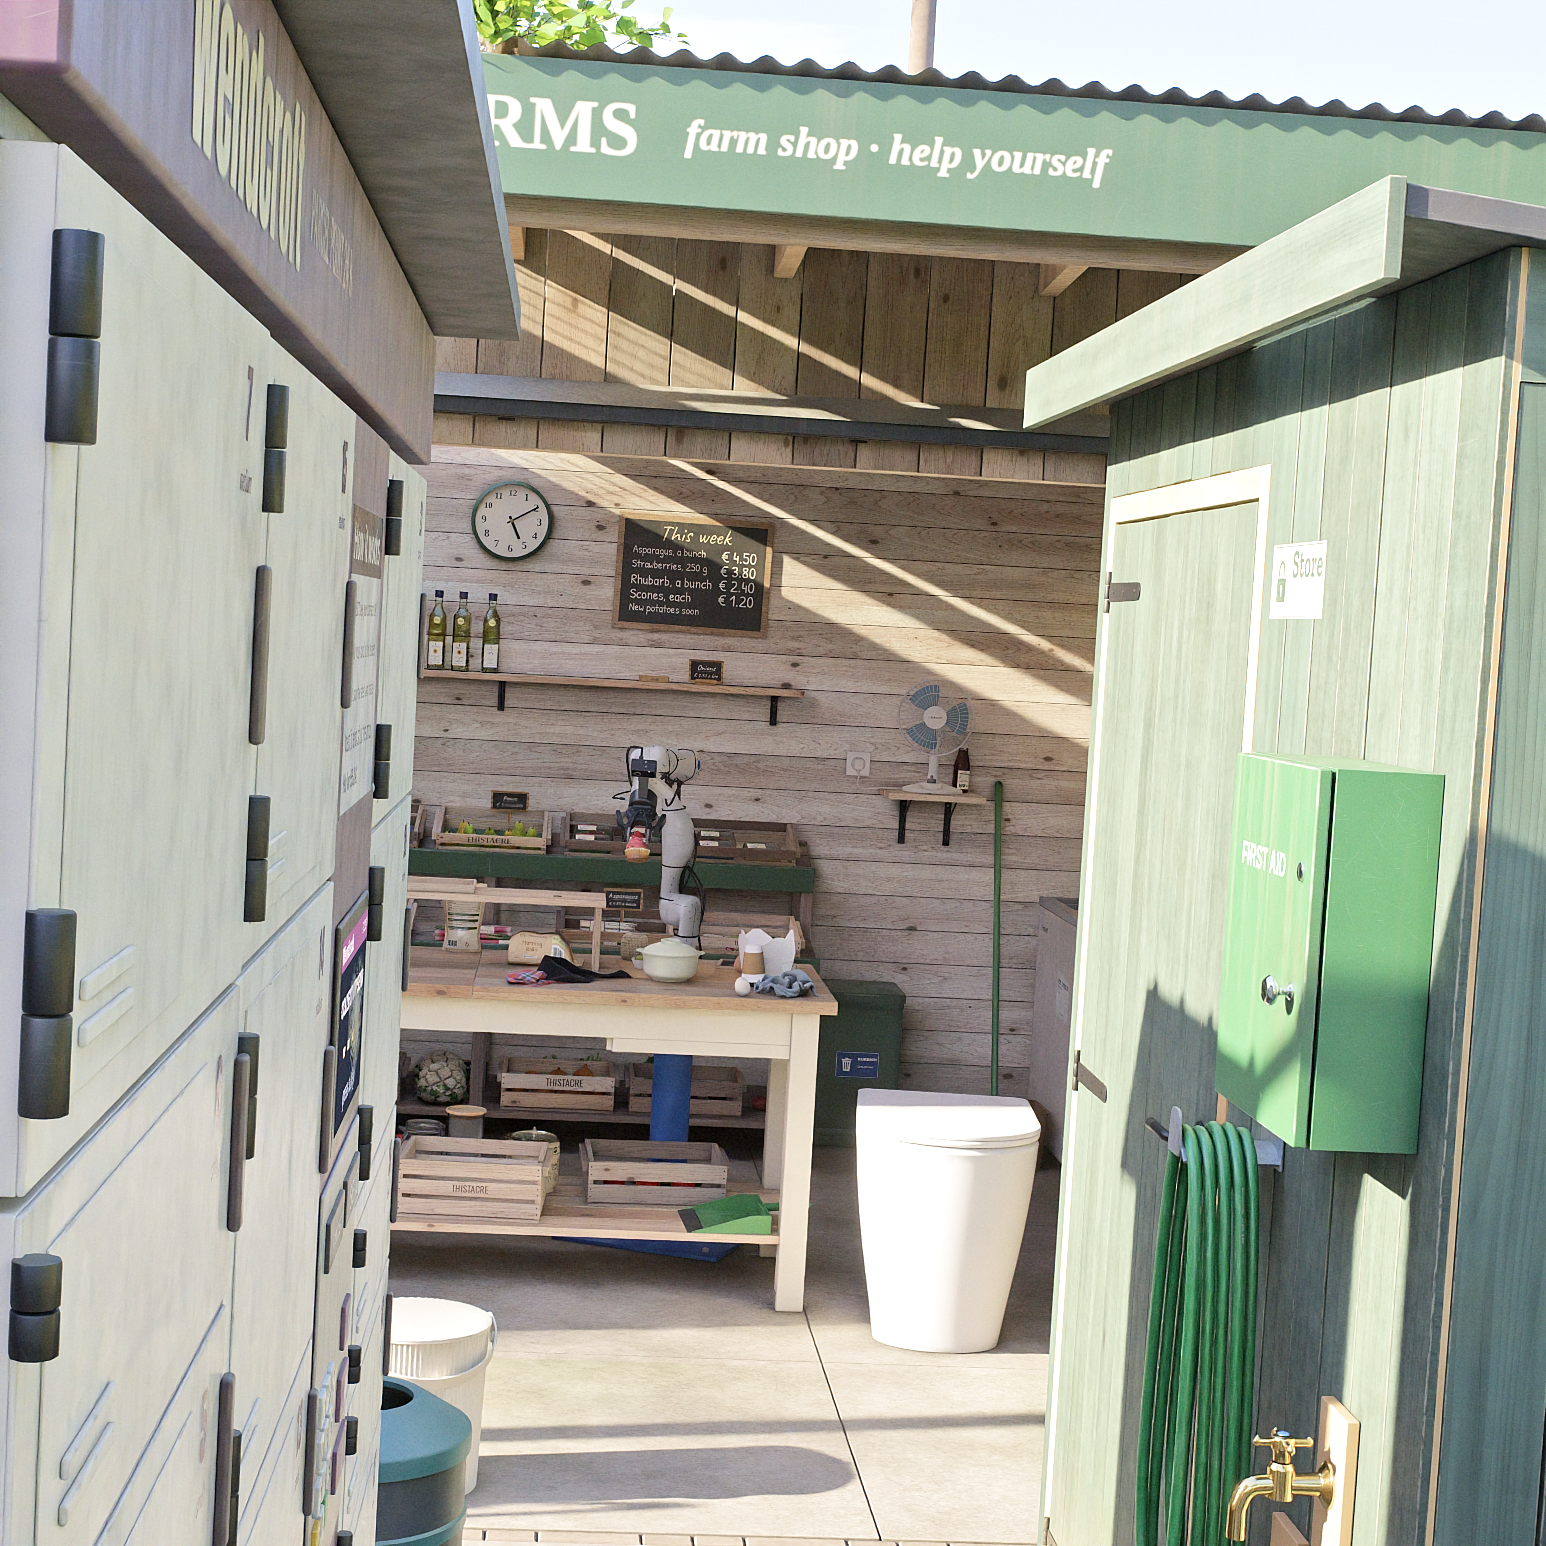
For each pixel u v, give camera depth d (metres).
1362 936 2.733
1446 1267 2.683
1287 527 3.382
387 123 1.329
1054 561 8.852
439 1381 4.872
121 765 0.794
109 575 0.757
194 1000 0.986
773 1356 6.042
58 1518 0.755
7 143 0.670
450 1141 6.696
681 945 6.563
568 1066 8.457
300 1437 1.538
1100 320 5.848
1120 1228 4.127
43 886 0.692
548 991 6.303
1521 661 2.647
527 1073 8.238
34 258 0.672
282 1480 1.434
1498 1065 2.674
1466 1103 2.675
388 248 1.711
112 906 0.791
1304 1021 2.736
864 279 5.800
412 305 1.975
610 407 5.672
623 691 8.765
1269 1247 3.299
